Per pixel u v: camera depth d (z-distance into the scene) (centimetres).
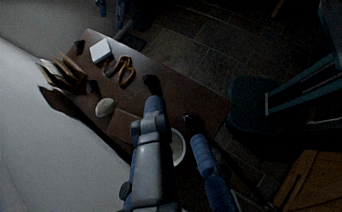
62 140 30.6
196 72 130.8
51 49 98.7
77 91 52.1
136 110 45.5
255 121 87.3
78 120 48.6
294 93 59.3
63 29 98.4
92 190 23.1
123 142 43.6
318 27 119.3
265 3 138.4
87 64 54.6
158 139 5.3
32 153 20.0
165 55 141.3
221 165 9.4
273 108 79.0
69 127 39.0
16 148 17.9
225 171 9.0
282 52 120.6
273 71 118.0
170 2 160.8
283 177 95.1
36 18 75.4
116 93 48.4
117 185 29.6
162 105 8.8
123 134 42.4
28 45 80.5
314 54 113.6
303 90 52.7
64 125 37.8
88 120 55.8
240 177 102.2
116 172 34.5
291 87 62.1
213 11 146.2
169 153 5.5
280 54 120.5
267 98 87.7
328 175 57.4
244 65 124.4
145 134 5.7
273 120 85.1
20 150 18.3
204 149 10.7
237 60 126.9
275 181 96.0
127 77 49.3
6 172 11.4
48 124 31.9
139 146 5.1
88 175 26.2
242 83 95.0
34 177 16.4
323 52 111.9
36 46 86.4
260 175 99.5
